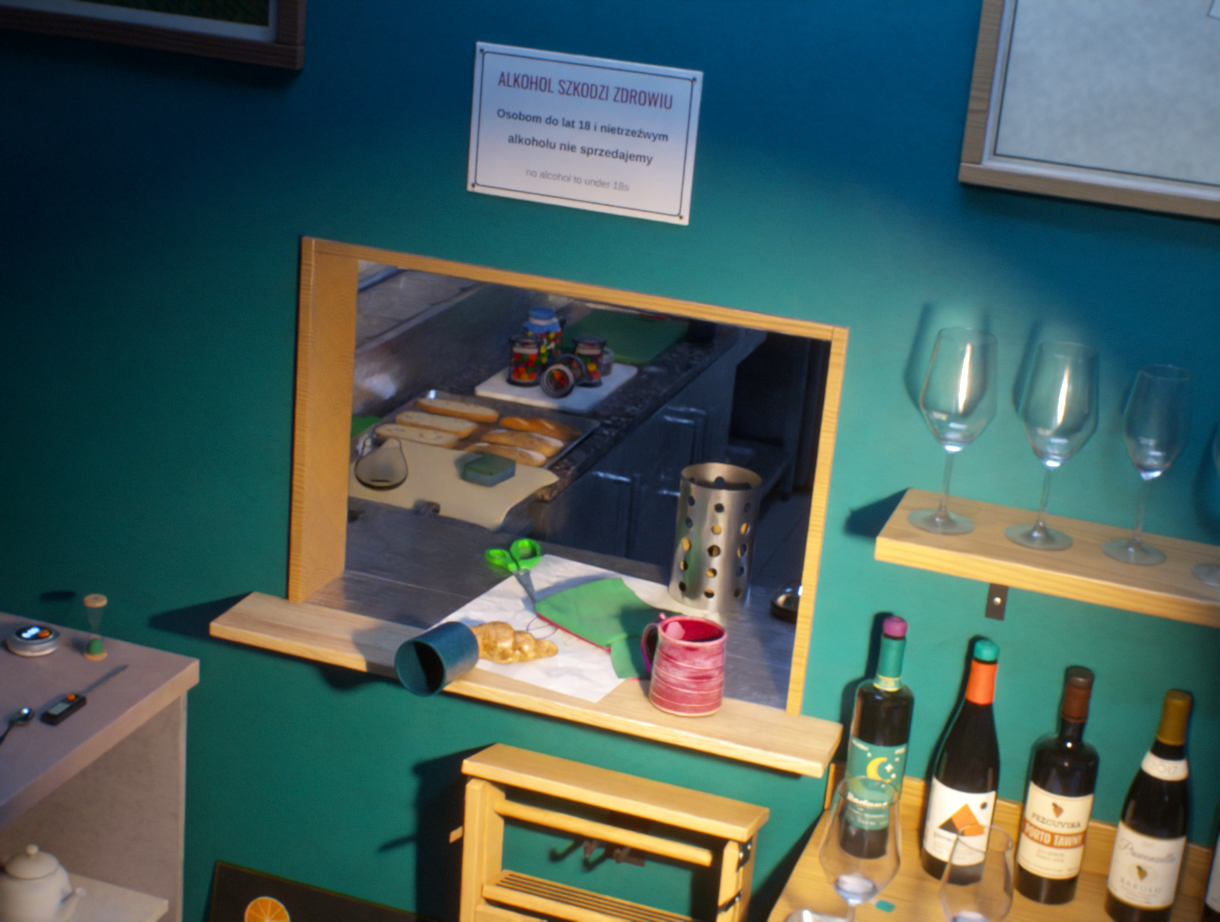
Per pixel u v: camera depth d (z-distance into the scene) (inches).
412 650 104.11
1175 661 97.53
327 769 115.64
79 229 111.15
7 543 118.71
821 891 97.48
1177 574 91.18
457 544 123.15
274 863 118.73
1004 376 96.44
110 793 119.99
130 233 110.15
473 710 111.33
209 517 113.55
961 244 95.38
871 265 97.08
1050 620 99.03
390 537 123.30
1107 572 90.66
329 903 117.80
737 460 247.85
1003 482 97.89
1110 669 98.71
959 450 98.17
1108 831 100.45
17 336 114.45
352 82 103.37
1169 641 97.35
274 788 117.24
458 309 177.29
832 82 95.28
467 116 101.81
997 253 94.94
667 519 188.17
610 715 102.83
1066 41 90.94
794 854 107.24
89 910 118.99
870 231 96.64
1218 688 97.20
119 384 113.08
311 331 107.82
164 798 118.76
